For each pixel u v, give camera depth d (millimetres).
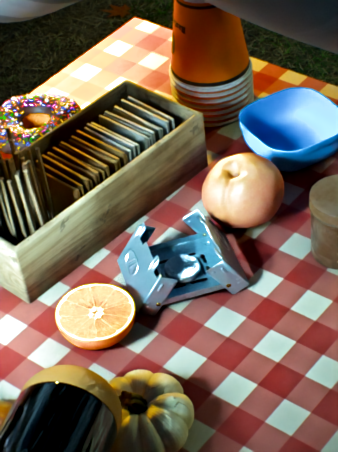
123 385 898
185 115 1122
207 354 972
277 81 1263
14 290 1040
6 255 1000
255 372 952
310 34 438
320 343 970
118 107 1137
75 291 999
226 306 1012
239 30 1159
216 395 937
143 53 1330
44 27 3021
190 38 1143
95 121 1150
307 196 1114
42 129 1161
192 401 935
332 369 947
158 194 1115
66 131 1122
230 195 1034
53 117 1173
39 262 1017
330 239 1006
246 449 894
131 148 1088
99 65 1319
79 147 1101
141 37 1356
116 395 839
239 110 1210
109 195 1053
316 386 935
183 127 1098
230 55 1159
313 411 916
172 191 1132
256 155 1052
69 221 1024
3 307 1036
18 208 1002
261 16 429
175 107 1126
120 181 1056
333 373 944
